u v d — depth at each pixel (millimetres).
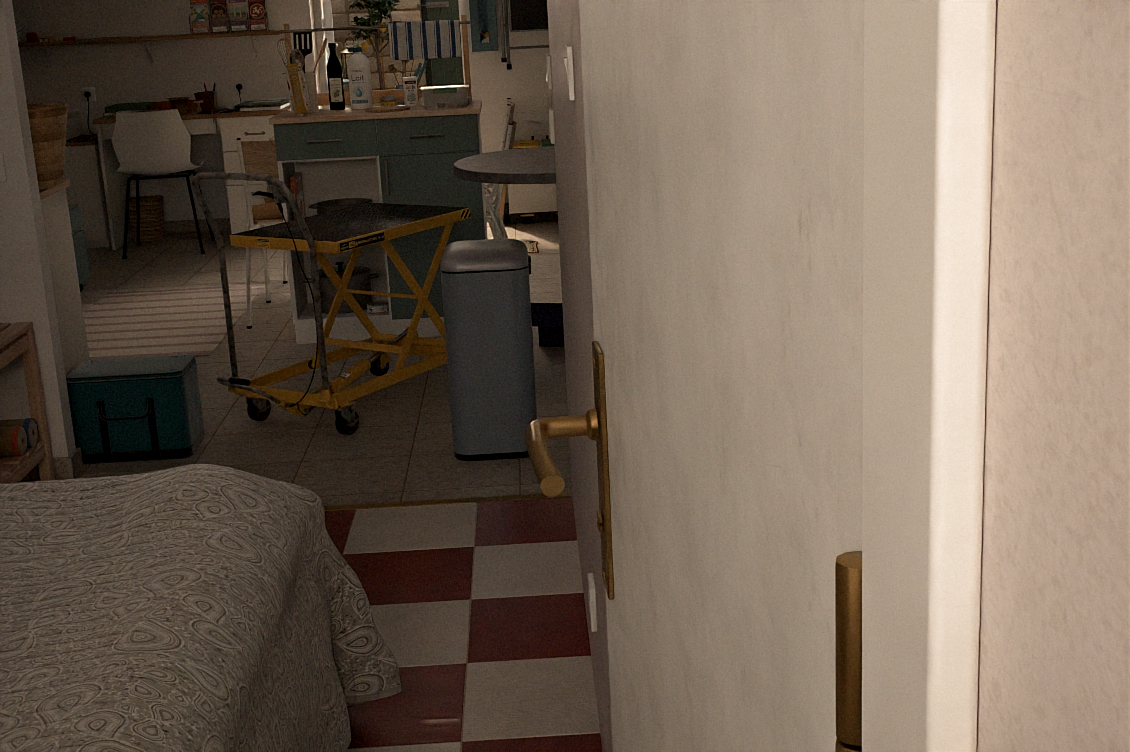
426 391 5269
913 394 306
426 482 4303
